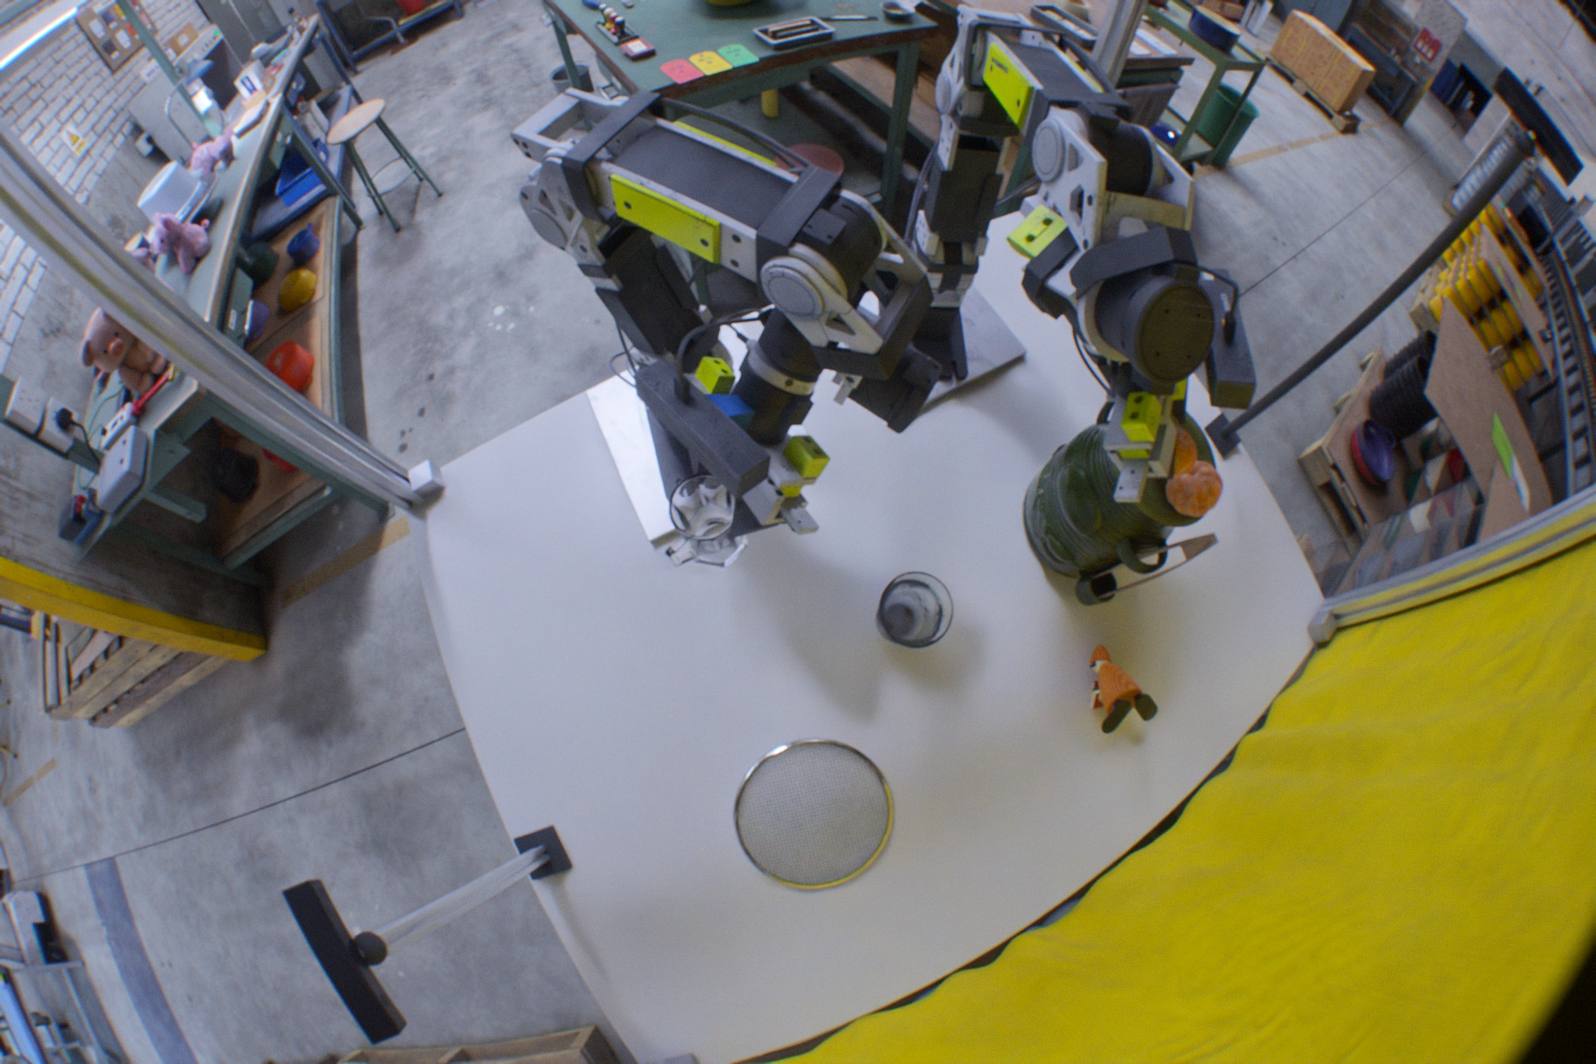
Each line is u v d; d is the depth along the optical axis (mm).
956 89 406
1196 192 1932
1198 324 226
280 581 1522
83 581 735
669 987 483
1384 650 379
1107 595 545
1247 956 210
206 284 937
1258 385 1527
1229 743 520
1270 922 222
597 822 571
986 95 399
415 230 2107
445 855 1184
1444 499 823
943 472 704
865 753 584
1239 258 1766
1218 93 1696
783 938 504
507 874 455
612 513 716
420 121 2547
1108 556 520
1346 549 1247
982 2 1114
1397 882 133
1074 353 758
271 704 1356
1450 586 294
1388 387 1133
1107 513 491
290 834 1184
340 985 192
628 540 701
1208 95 1309
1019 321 785
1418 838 142
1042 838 519
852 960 486
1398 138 2628
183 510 949
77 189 793
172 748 1278
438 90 2695
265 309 1677
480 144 2323
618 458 728
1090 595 560
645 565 688
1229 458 673
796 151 1683
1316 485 1341
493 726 621
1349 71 1920
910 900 510
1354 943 124
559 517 720
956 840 533
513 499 734
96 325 635
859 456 721
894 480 705
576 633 661
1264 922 228
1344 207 1959
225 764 1267
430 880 1152
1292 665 540
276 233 2338
